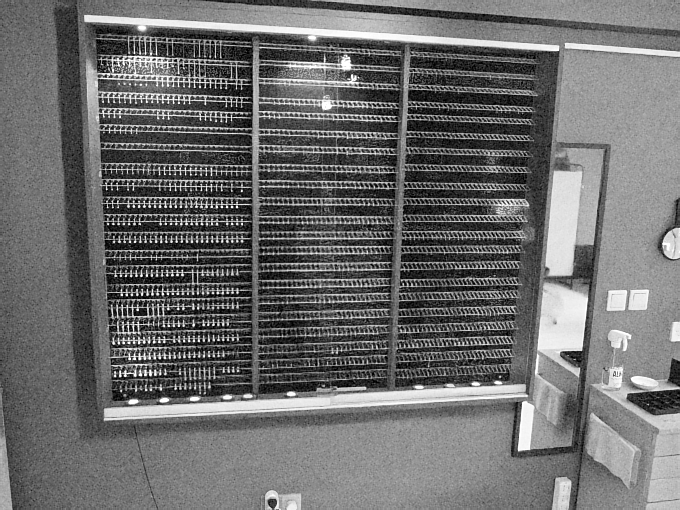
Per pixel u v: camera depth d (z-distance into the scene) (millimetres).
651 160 2232
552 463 2405
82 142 1845
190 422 2083
